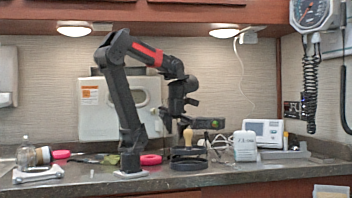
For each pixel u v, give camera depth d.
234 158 1.302
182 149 1.207
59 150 1.444
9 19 1.148
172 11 1.259
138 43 1.061
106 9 1.210
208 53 1.618
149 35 1.533
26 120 1.459
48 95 1.475
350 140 1.220
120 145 1.095
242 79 1.656
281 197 1.155
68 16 1.184
